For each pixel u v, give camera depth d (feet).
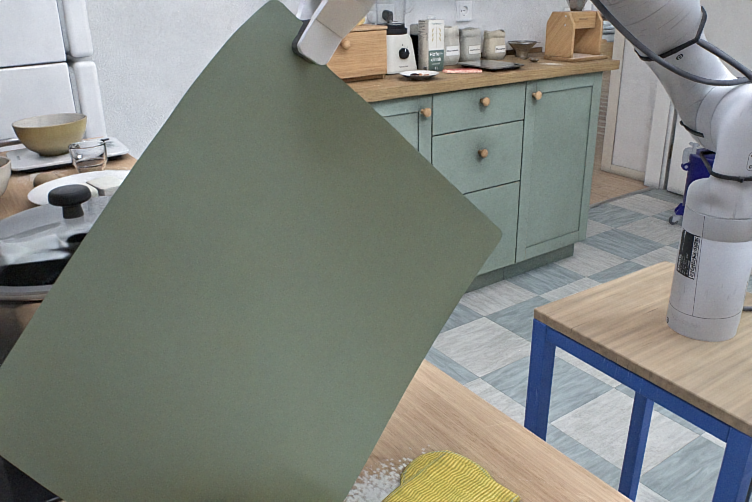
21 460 1.244
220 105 1.122
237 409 1.230
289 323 1.242
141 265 1.162
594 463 5.828
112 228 1.143
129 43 6.736
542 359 3.170
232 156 1.148
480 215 1.385
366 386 1.324
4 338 1.503
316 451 1.281
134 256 1.157
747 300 3.156
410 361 1.368
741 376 2.558
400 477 1.471
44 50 4.669
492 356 7.542
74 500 1.260
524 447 1.565
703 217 2.658
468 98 7.722
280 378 1.247
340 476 1.301
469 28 8.995
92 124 5.019
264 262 1.206
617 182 13.707
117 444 1.222
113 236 1.146
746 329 2.898
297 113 1.162
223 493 1.253
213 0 7.084
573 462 1.510
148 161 1.123
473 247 1.396
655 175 13.206
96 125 5.038
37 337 1.183
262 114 1.143
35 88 4.713
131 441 1.219
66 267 1.153
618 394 6.786
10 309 1.467
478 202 8.350
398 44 7.845
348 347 1.299
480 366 7.355
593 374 7.142
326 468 1.290
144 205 1.140
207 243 1.170
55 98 4.812
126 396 1.203
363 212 1.265
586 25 8.887
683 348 2.767
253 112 1.138
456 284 1.395
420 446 1.579
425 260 1.351
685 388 2.498
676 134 12.594
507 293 9.026
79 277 1.158
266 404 1.243
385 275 1.316
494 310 8.577
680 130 12.495
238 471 1.246
